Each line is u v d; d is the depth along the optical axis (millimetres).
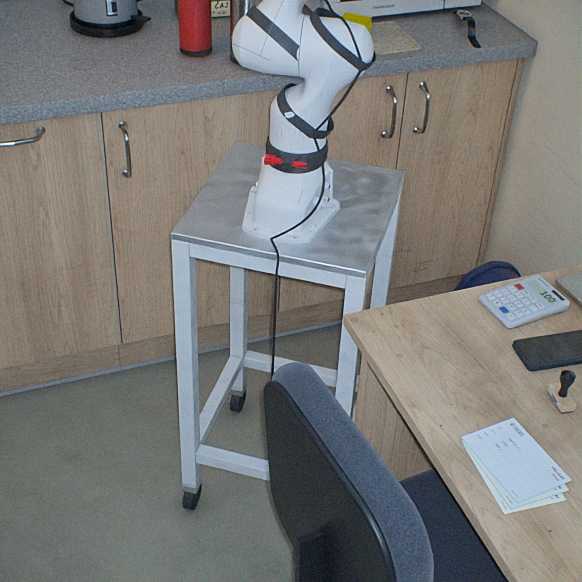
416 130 2475
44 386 2635
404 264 2767
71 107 2060
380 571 1180
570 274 1881
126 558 2201
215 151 2305
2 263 2278
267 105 2281
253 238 1819
